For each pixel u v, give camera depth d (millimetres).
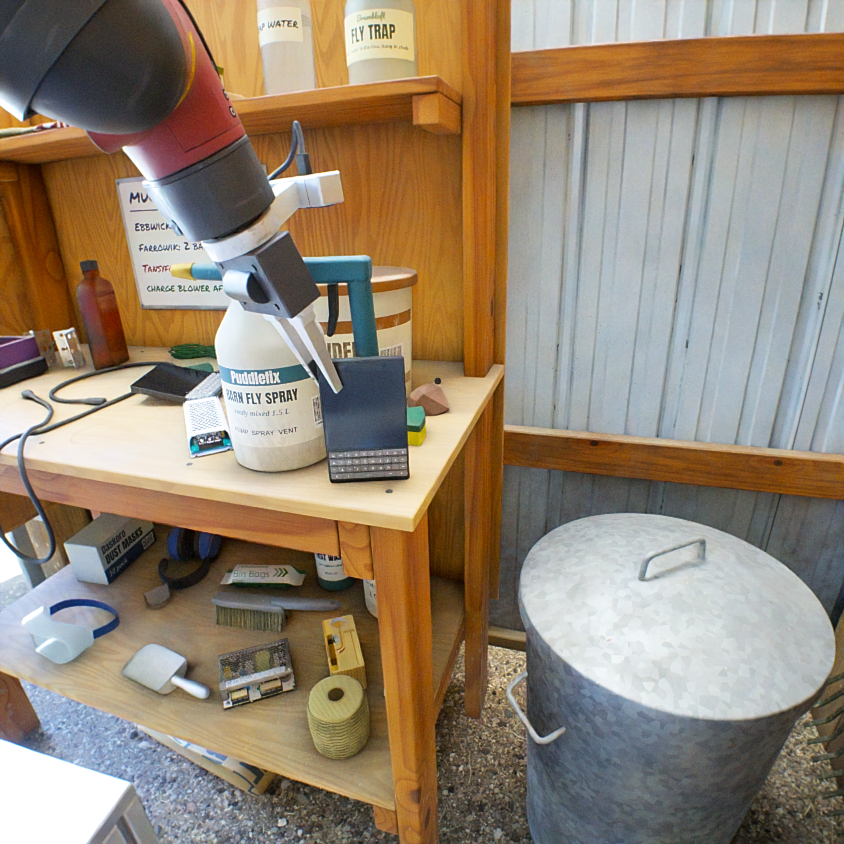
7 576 1771
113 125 254
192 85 325
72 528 1726
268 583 1169
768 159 892
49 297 1182
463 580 1199
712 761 631
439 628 1064
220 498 576
